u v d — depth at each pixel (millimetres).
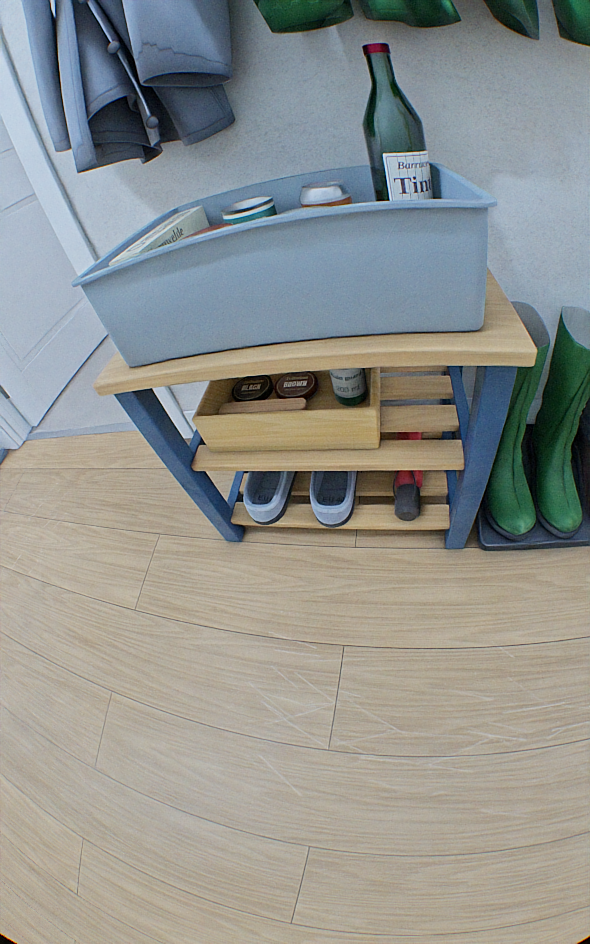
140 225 519
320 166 417
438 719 457
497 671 477
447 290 275
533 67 198
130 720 542
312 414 469
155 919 239
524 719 410
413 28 205
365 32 225
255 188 431
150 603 701
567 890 152
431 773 401
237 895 292
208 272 295
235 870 330
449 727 443
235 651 607
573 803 276
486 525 639
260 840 370
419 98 299
